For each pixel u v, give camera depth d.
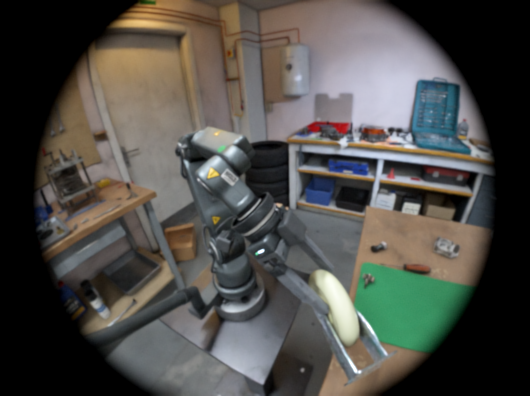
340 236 2.031
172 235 2.157
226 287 0.481
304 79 2.196
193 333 0.472
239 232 0.257
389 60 1.923
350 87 2.238
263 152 2.173
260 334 0.465
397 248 0.632
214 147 0.285
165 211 2.162
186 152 0.374
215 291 0.484
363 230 0.730
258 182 2.373
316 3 1.965
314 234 2.089
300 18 2.122
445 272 0.520
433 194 2.050
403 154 1.681
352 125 2.254
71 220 0.926
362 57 2.034
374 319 0.434
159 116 1.894
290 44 2.040
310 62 2.313
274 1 2.019
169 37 1.773
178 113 2.080
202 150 0.328
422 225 0.721
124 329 0.262
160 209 2.101
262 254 0.252
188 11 1.755
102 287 1.366
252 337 0.459
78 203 1.093
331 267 0.329
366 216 0.805
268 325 0.484
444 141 1.664
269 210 0.257
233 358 0.417
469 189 1.587
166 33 1.695
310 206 2.401
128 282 1.411
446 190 1.619
